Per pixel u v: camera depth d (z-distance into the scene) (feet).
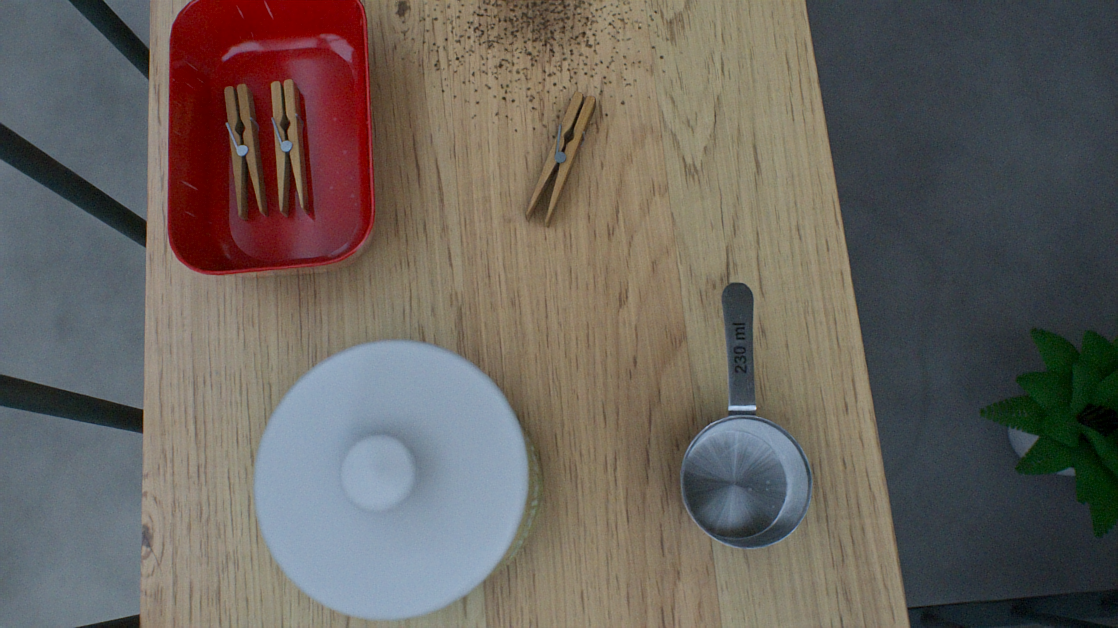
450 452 1.023
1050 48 4.375
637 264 1.504
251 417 1.474
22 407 1.346
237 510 1.441
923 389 4.030
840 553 1.387
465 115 1.578
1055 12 4.416
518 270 1.510
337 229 1.527
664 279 1.496
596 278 1.502
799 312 1.474
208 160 1.542
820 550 1.389
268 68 1.600
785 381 1.450
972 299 4.112
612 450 1.437
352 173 1.548
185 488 1.452
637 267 1.503
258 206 1.542
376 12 1.631
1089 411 3.619
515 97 1.582
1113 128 4.270
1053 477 3.923
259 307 1.515
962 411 4.001
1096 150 4.249
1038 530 3.877
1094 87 4.320
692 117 1.559
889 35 4.426
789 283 1.486
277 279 1.525
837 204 1.513
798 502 1.328
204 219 1.507
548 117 1.570
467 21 1.619
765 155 1.538
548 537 1.411
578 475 1.430
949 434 3.981
